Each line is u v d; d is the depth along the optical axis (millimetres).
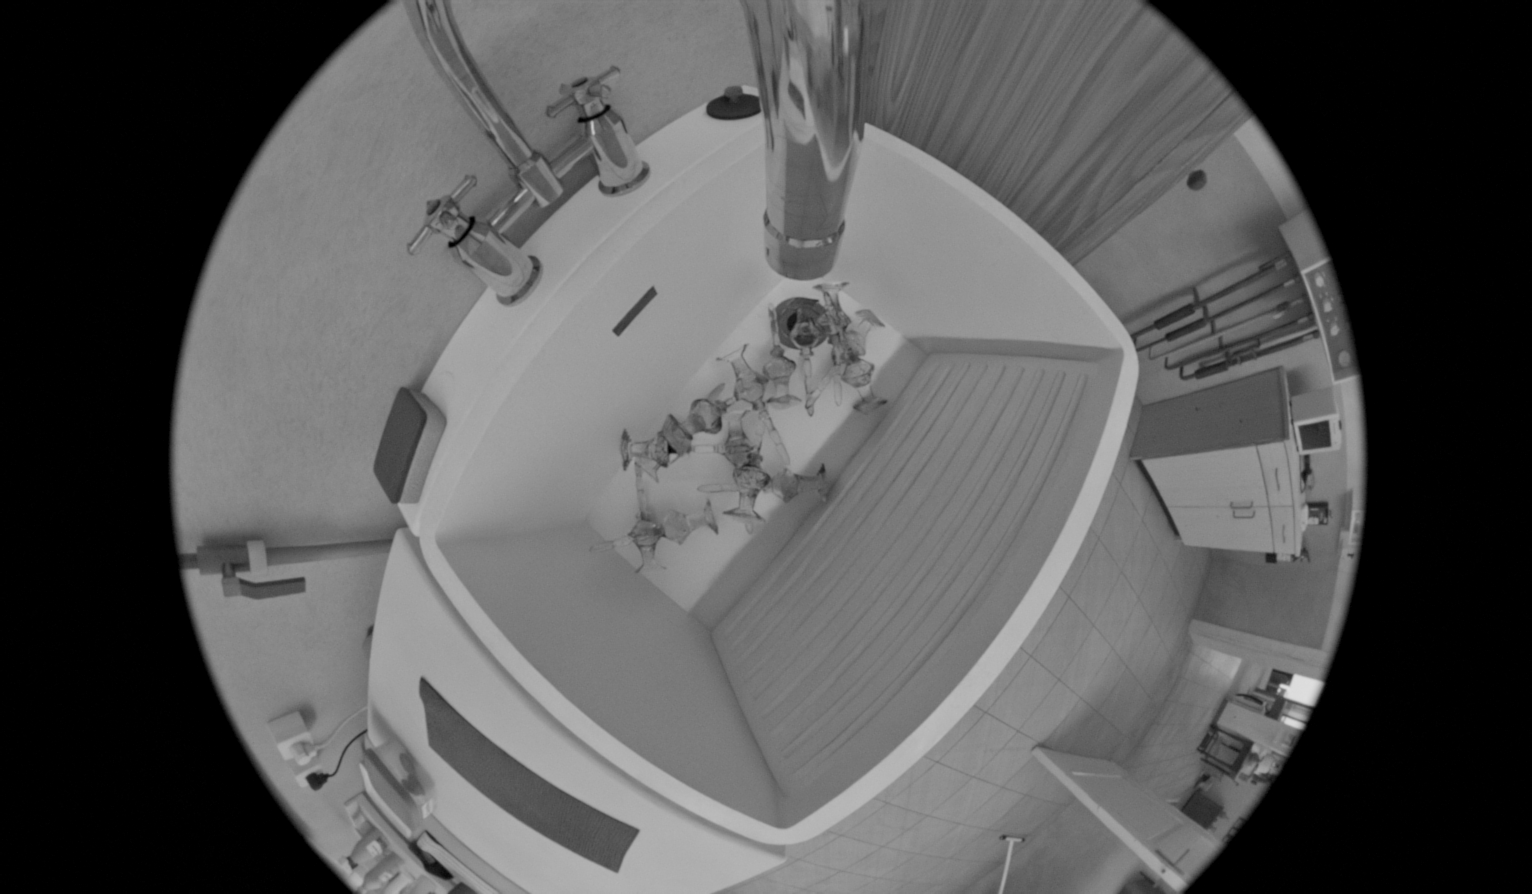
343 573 187
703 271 336
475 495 244
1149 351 828
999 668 195
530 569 301
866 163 269
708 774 216
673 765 205
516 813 188
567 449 346
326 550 146
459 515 234
